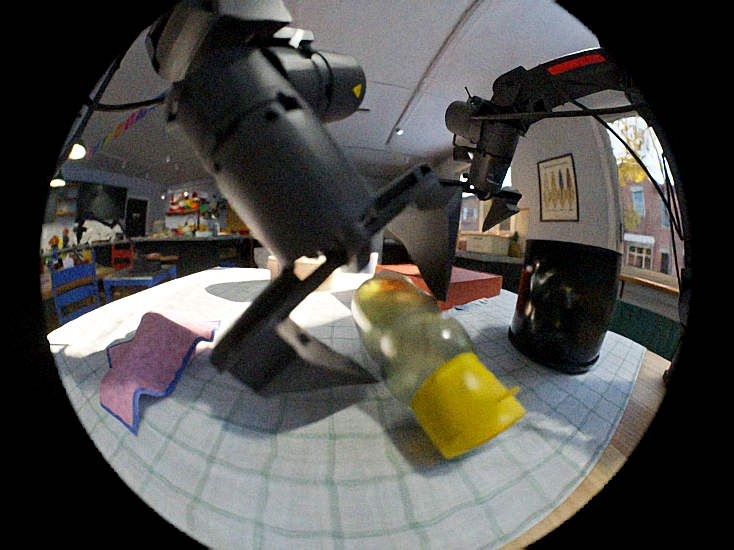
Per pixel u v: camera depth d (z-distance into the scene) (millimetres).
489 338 219
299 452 72
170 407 65
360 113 2055
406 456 75
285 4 360
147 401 55
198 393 91
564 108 751
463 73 1071
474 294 369
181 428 55
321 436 87
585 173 801
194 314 211
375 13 550
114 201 1750
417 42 820
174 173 3172
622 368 66
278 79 52
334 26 682
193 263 2356
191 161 2826
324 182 67
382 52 993
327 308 312
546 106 126
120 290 1652
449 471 60
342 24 666
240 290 353
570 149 883
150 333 91
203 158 57
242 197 63
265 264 1156
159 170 2669
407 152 3190
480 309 333
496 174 220
